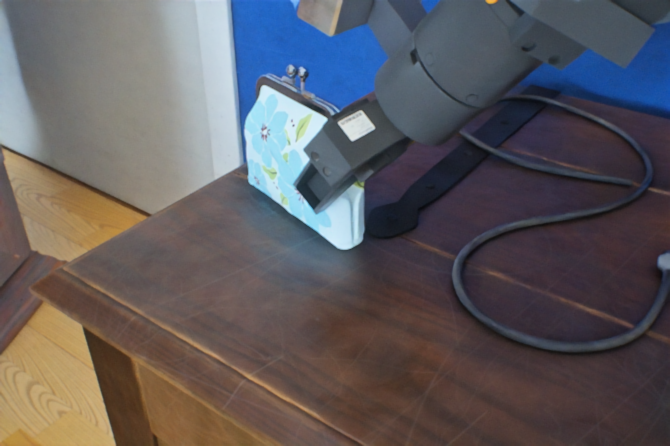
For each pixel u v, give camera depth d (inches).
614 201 19.01
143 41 44.54
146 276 16.11
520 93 26.36
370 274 16.26
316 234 17.75
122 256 16.81
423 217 18.57
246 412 12.98
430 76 12.52
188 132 46.18
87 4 46.37
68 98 53.69
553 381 13.28
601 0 9.90
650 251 17.24
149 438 18.21
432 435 12.12
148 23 43.36
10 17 53.30
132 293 15.54
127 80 47.68
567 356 13.89
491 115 24.71
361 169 13.35
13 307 42.89
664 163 21.49
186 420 16.10
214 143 44.07
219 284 15.86
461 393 12.99
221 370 13.54
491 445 11.94
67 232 52.69
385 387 13.11
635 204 19.28
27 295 44.28
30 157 63.40
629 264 16.74
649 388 13.15
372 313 15.01
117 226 53.50
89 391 38.49
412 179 20.45
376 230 17.77
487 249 17.25
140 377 16.58
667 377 13.40
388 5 13.04
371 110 13.35
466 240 17.60
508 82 12.19
